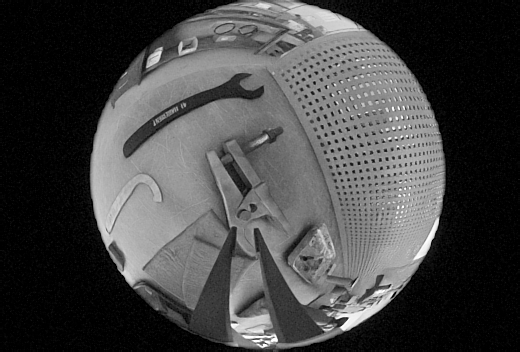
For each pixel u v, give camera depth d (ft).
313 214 1.062
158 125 0.450
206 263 0.538
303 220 0.986
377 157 0.716
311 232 0.920
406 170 0.510
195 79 0.576
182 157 0.557
